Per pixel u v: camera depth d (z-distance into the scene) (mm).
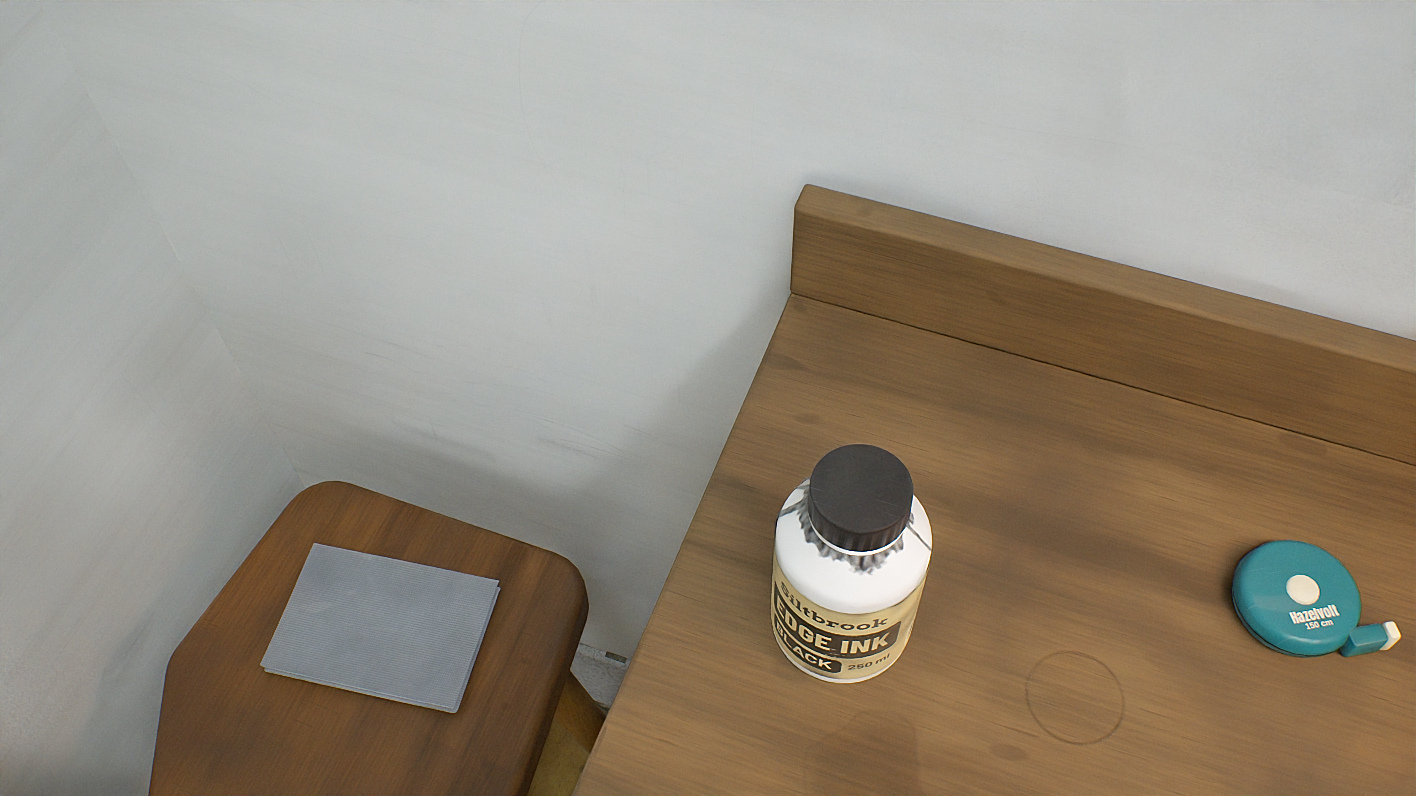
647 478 1001
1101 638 568
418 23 678
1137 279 599
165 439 1044
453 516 1207
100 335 932
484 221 803
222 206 905
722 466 625
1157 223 603
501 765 885
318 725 905
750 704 554
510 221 793
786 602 520
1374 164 532
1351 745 536
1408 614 571
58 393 906
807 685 558
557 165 732
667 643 571
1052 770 533
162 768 888
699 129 666
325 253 905
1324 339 576
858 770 535
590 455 1005
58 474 930
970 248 612
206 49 764
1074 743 540
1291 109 526
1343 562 587
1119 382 647
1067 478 617
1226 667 558
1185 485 613
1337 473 615
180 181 899
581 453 1008
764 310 771
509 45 667
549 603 958
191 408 1067
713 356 831
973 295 635
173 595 1117
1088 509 607
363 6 683
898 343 667
